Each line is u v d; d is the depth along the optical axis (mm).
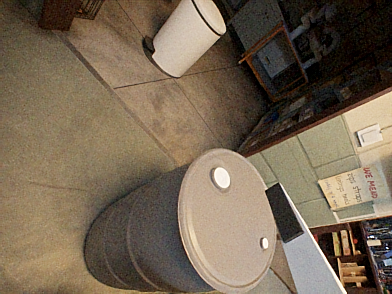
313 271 59
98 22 1101
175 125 1362
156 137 1190
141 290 646
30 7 816
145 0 1516
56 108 805
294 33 2500
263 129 2072
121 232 539
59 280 659
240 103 2471
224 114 2019
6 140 658
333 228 1526
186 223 391
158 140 1194
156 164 1129
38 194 682
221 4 3086
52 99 803
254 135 2253
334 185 961
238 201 578
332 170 918
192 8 1115
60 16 851
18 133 687
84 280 712
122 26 1239
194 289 484
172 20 1198
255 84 3276
